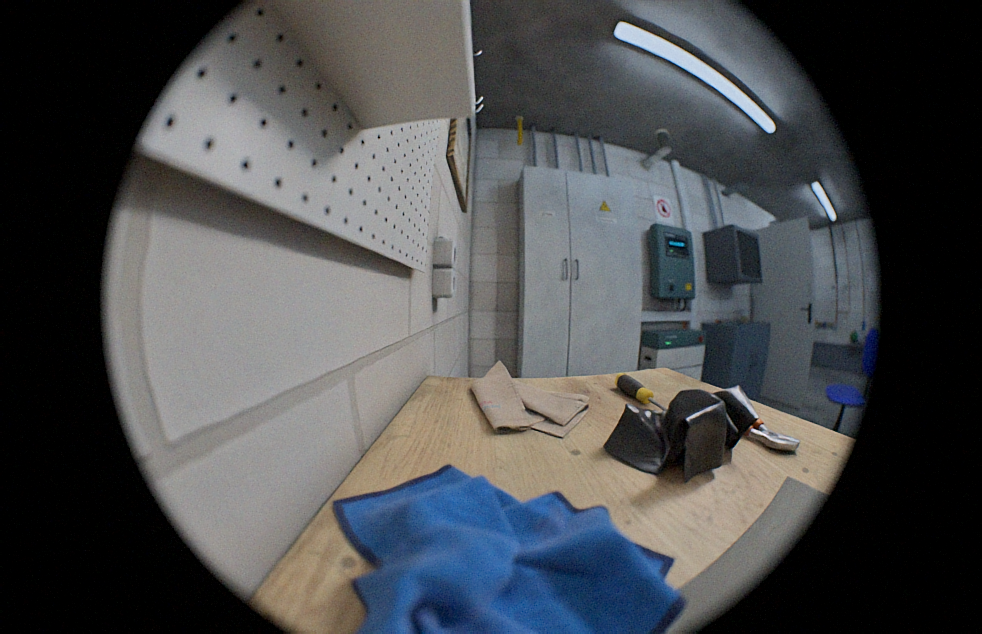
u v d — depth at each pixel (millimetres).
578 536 84
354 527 98
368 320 250
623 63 777
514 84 1144
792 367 972
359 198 172
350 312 210
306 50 53
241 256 80
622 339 1448
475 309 1664
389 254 251
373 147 178
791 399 883
